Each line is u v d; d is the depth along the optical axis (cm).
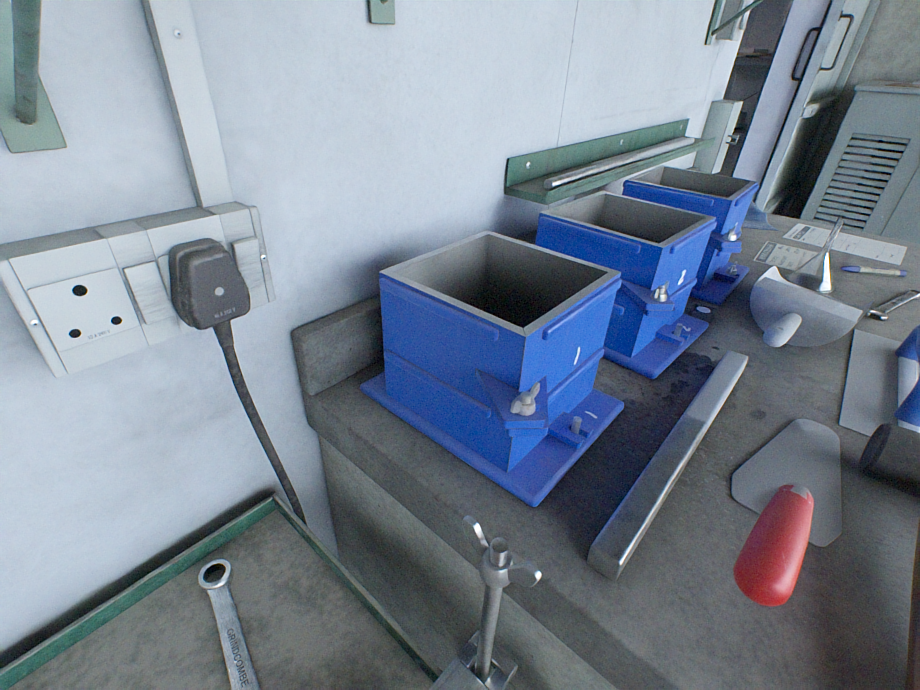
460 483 43.5
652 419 51.8
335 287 53.1
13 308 32.6
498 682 38.3
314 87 42.3
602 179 75.2
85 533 42.6
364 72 45.4
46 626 43.3
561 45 66.4
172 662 41.8
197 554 49.3
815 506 42.2
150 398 42.2
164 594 46.9
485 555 30.8
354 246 52.8
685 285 63.8
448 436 46.9
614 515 38.1
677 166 121.8
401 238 57.8
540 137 71.3
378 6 43.1
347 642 43.6
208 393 46.4
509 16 56.7
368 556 64.3
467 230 66.9
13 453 35.9
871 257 95.8
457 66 53.7
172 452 45.9
